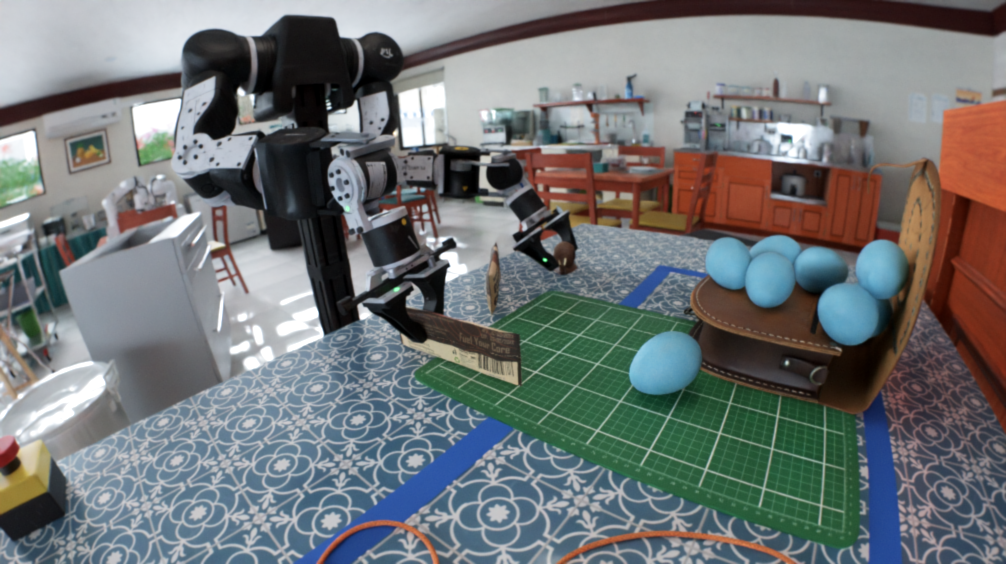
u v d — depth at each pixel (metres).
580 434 0.333
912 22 2.054
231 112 0.455
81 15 1.722
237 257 4.294
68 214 3.486
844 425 0.279
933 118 2.278
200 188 0.396
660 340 0.360
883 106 2.628
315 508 0.270
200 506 0.258
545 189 2.631
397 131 7.347
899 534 0.165
